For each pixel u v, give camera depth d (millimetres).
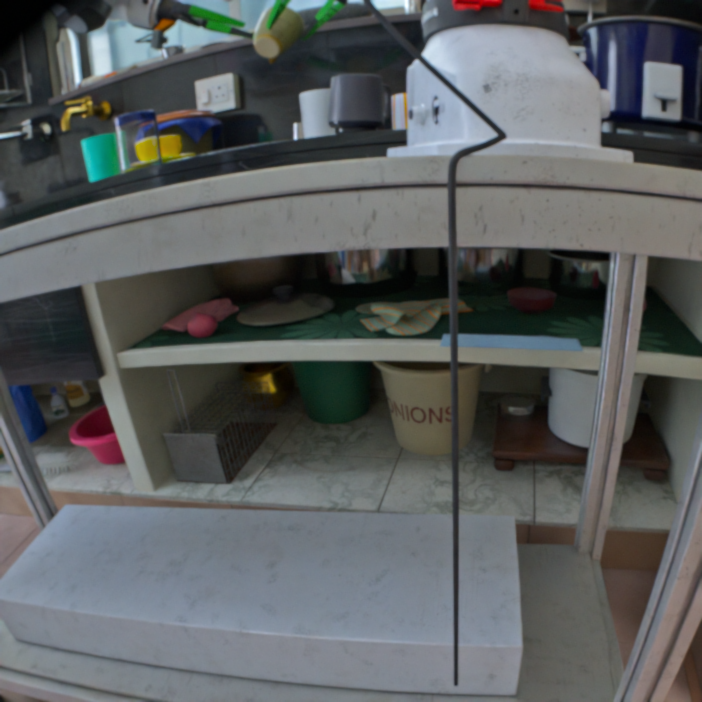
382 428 1323
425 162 261
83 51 1087
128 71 1032
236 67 1036
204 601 655
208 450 1088
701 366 806
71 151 1177
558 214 274
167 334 1011
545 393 1109
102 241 291
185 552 735
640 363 823
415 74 362
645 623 497
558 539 1023
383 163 262
